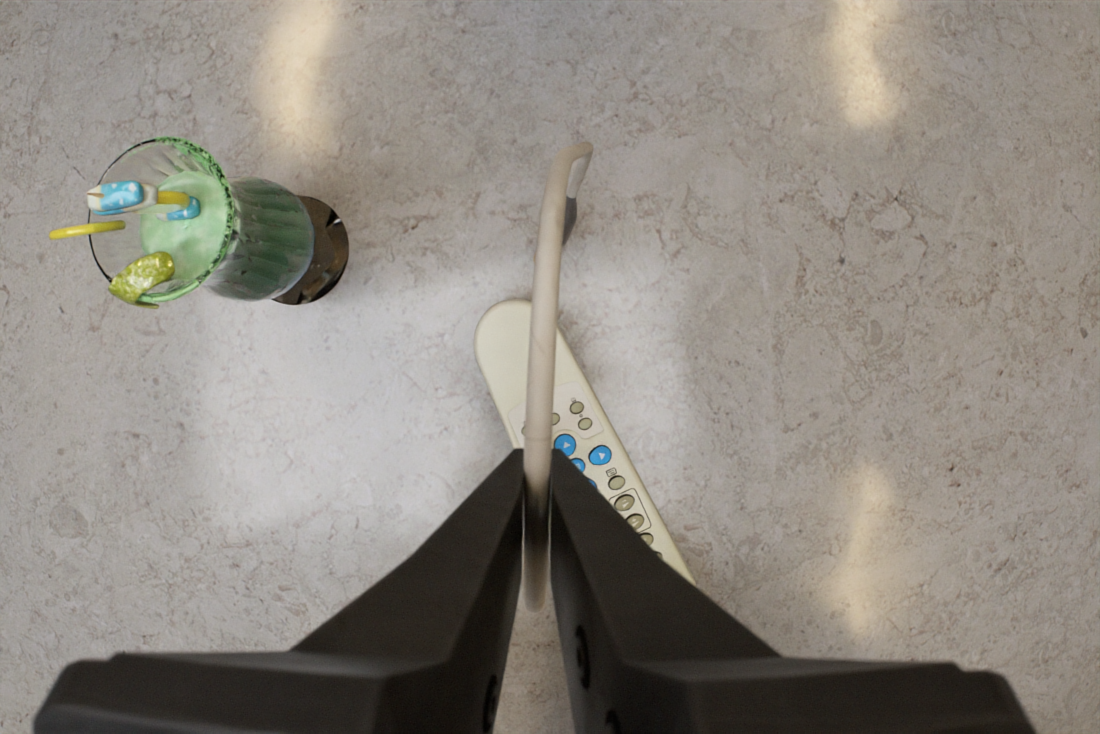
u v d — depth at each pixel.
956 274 0.354
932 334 0.358
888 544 0.372
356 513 0.370
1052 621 0.378
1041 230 0.351
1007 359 0.359
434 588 0.084
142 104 0.346
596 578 0.086
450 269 0.356
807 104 0.345
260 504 0.370
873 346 0.359
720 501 0.369
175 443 0.367
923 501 0.369
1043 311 0.356
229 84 0.345
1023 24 0.337
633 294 0.357
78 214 0.353
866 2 0.338
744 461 0.366
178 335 0.360
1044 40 0.337
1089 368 0.360
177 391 0.364
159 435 0.366
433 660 0.070
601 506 0.104
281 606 0.377
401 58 0.344
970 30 0.338
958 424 0.364
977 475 0.367
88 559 0.375
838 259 0.354
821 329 0.358
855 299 0.356
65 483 0.370
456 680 0.075
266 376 0.362
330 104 0.346
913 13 0.338
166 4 0.339
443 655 0.072
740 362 0.361
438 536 0.095
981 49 0.339
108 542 0.374
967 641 0.379
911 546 0.372
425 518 0.371
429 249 0.355
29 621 0.381
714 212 0.352
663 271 0.356
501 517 0.101
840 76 0.343
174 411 0.365
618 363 0.361
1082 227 0.350
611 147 0.349
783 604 0.376
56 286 0.357
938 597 0.375
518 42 0.342
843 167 0.349
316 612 0.377
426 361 0.361
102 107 0.346
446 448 0.366
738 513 0.370
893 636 0.378
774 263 0.355
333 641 0.073
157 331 0.360
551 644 0.378
